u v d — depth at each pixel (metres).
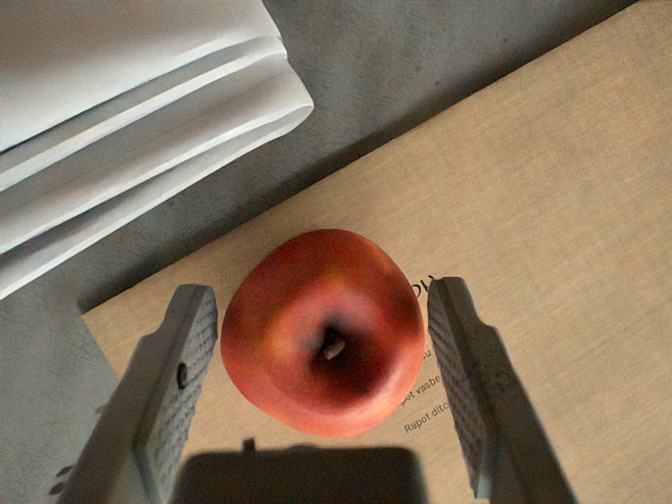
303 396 0.158
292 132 0.223
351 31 0.226
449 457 0.224
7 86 0.144
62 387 0.211
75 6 0.152
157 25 0.153
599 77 0.234
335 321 0.167
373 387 0.161
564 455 0.230
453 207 0.226
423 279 0.224
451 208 0.225
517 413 0.114
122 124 0.159
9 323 0.209
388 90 0.228
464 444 0.127
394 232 0.223
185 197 0.218
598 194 0.233
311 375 0.161
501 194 0.228
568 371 0.231
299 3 0.224
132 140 0.162
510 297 0.228
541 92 0.231
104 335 0.209
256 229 0.216
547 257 0.230
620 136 0.235
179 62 0.155
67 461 0.211
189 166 0.173
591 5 0.239
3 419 0.209
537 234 0.230
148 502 0.119
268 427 0.216
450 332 0.142
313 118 0.224
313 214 0.219
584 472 0.231
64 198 0.157
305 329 0.163
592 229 0.233
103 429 0.113
